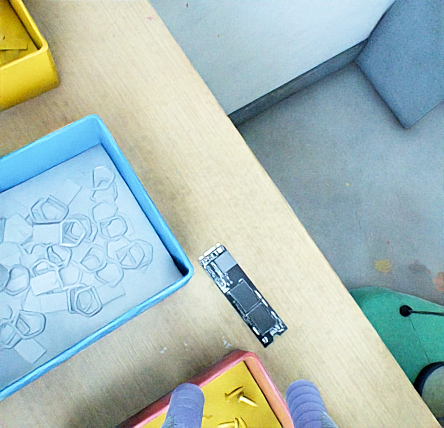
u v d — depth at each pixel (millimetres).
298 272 347
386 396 336
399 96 1393
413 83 1319
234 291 334
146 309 316
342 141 1402
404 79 1340
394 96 1411
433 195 1408
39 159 310
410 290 1322
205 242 342
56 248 318
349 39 1302
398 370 342
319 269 351
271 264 346
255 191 358
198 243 341
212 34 818
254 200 356
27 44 348
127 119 355
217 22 791
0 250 311
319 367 333
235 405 311
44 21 364
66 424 298
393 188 1392
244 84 1128
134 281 320
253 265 343
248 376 317
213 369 292
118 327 318
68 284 313
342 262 1309
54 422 298
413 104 1362
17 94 331
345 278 1299
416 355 1090
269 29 937
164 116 360
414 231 1368
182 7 692
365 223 1349
